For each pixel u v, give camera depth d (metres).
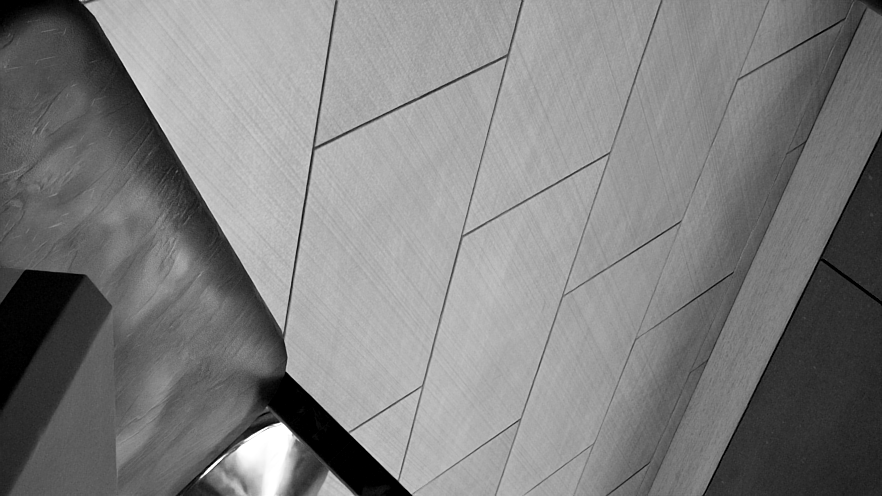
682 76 2.249
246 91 1.506
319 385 2.017
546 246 2.273
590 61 2.005
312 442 0.901
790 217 2.941
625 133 2.227
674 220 2.596
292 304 1.833
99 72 0.624
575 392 2.774
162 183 0.700
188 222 0.734
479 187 1.999
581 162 2.180
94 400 0.102
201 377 0.822
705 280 2.918
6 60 0.582
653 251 2.615
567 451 2.954
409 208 1.895
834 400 3.043
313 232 1.764
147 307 0.743
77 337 0.099
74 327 0.099
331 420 0.905
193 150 1.503
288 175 1.653
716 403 3.300
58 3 0.596
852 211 2.820
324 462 0.900
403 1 1.608
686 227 2.660
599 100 2.097
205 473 1.888
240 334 0.831
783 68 2.526
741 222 2.860
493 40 1.792
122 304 0.725
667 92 2.245
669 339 2.983
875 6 0.998
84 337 0.100
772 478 3.261
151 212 0.704
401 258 1.962
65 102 0.616
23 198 0.627
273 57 1.504
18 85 0.592
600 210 2.337
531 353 2.498
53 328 0.097
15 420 0.087
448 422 2.422
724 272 2.973
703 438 3.375
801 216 2.921
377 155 1.761
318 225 1.763
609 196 2.329
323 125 1.643
